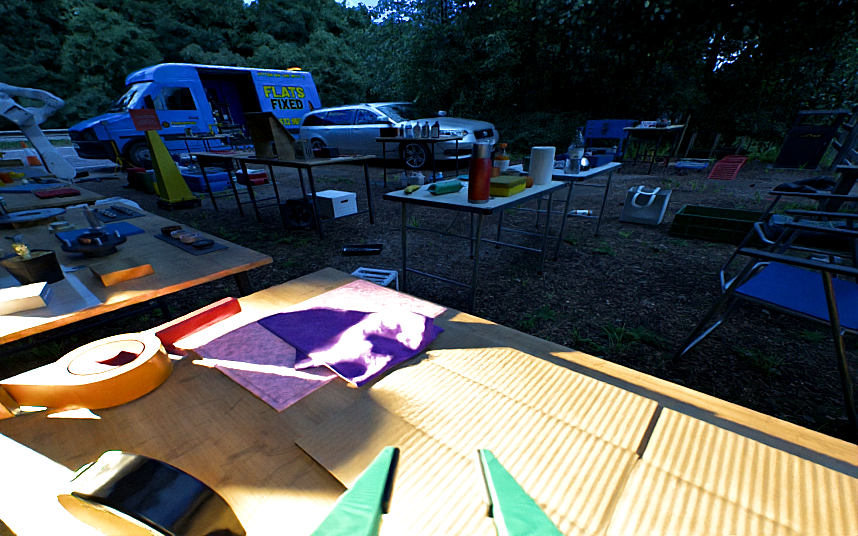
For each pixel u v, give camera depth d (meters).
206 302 2.100
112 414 0.420
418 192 1.866
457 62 9.789
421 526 0.290
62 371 0.421
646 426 0.375
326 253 2.832
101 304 0.679
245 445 0.375
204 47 33.629
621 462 0.337
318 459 0.349
